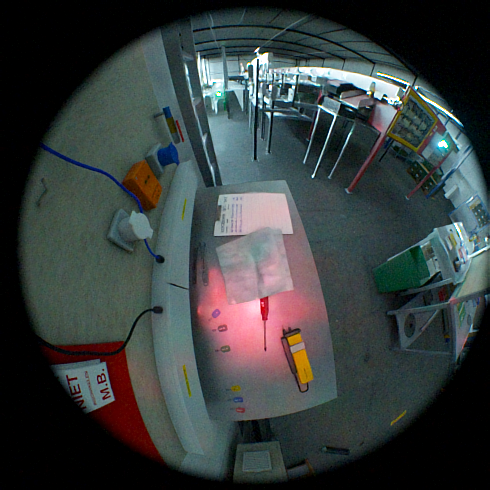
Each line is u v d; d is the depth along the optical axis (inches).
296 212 22.93
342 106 37.52
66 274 2.86
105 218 6.01
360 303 48.08
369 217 68.05
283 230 21.10
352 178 83.41
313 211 67.62
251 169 81.11
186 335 11.21
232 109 157.98
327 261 56.38
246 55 390.27
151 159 10.24
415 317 35.20
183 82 10.65
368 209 70.82
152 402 4.81
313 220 65.21
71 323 2.41
